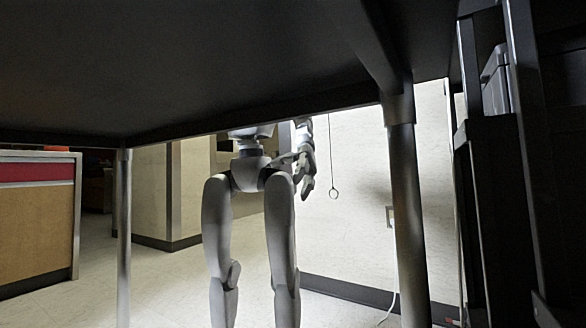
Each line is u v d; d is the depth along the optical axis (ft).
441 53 1.045
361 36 0.630
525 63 1.087
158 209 7.589
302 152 2.057
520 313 1.300
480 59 2.339
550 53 1.447
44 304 4.436
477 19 1.683
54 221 5.257
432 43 0.955
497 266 1.343
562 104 1.409
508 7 1.130
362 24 0.577
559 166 1.247
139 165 8.400
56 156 5.318
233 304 2.687
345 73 1.221
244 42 0.889
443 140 3.481
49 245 5.159
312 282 4.507
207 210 2.547
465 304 2.941
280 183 2.400
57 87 1.243
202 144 8.322
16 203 4.806
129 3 0.665
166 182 7.402
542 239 1.031
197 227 7.879
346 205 4.231
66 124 2.079
